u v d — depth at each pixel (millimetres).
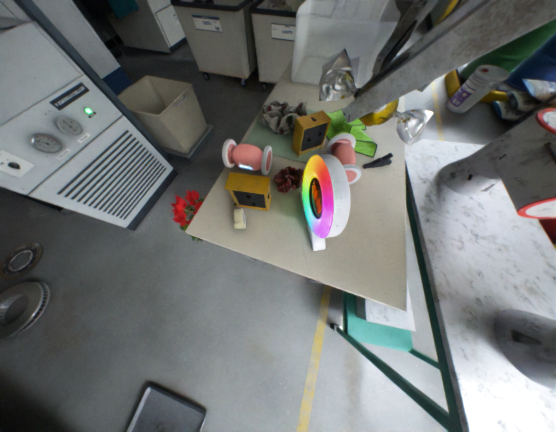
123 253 1235
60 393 894
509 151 386
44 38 664
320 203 287
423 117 116
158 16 2332
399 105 610
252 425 829
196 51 1997
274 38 1634
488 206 490
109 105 922
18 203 1453
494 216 475
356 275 348
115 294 1110
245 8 1642
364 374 907
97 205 1009
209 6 1576
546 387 307
